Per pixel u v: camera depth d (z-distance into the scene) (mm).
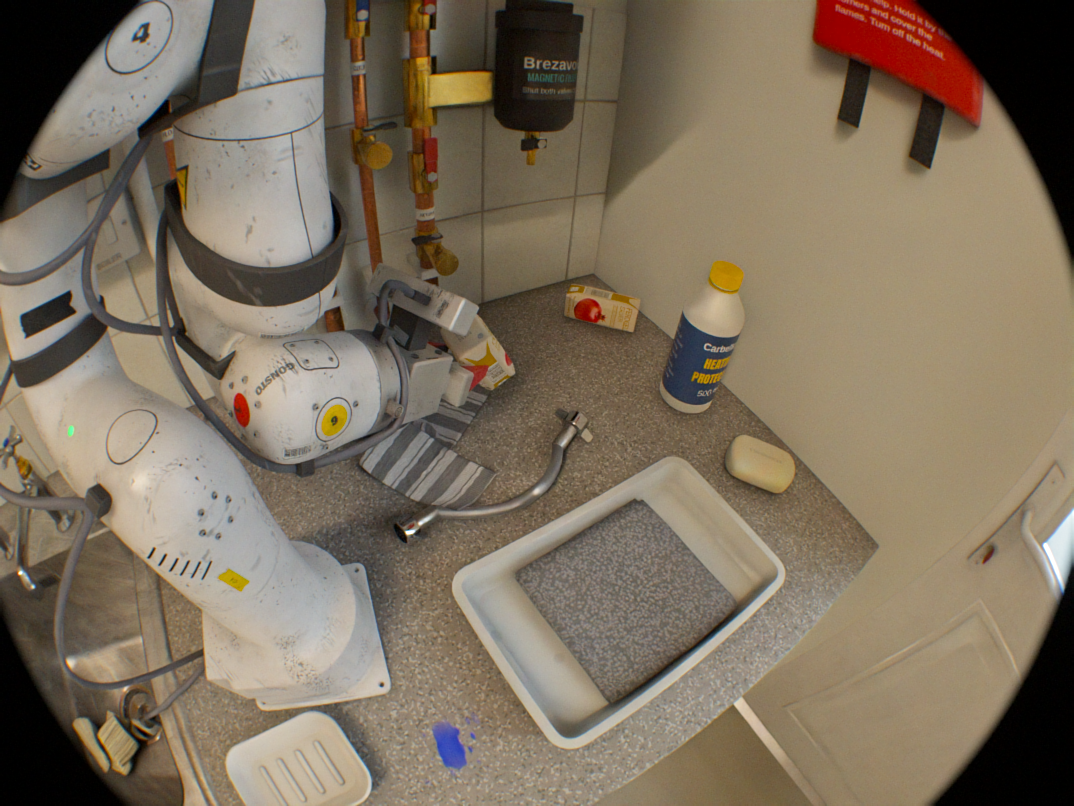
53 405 158
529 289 741
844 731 712
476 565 391
